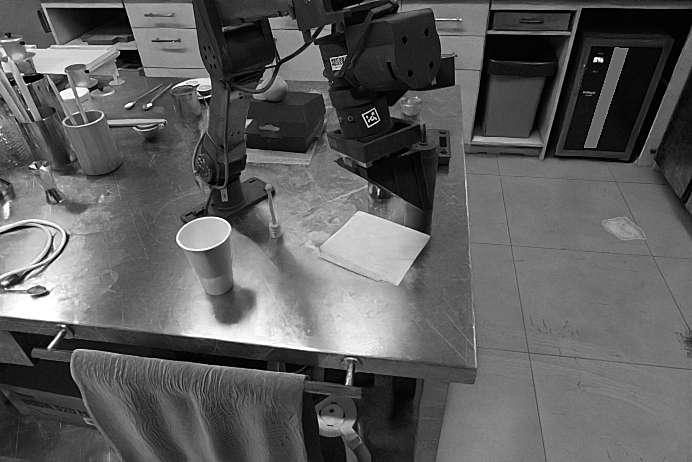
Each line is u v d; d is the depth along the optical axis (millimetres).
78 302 775
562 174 2624
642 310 1856
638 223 2271
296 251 854
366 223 898
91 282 810
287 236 888
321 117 1189
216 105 740
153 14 2523
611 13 2621
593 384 1613
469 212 2384
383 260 822
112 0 2550
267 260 838
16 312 762
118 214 962
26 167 1122
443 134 1126
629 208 2365
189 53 2670
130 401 713
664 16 2545
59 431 1288
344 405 1168
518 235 2233
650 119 2861
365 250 844
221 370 672
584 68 2365
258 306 755
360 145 484
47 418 1311
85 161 1060
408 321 721
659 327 1789
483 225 2300
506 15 2299
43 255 864
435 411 786
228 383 667
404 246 849
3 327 779
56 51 2179
